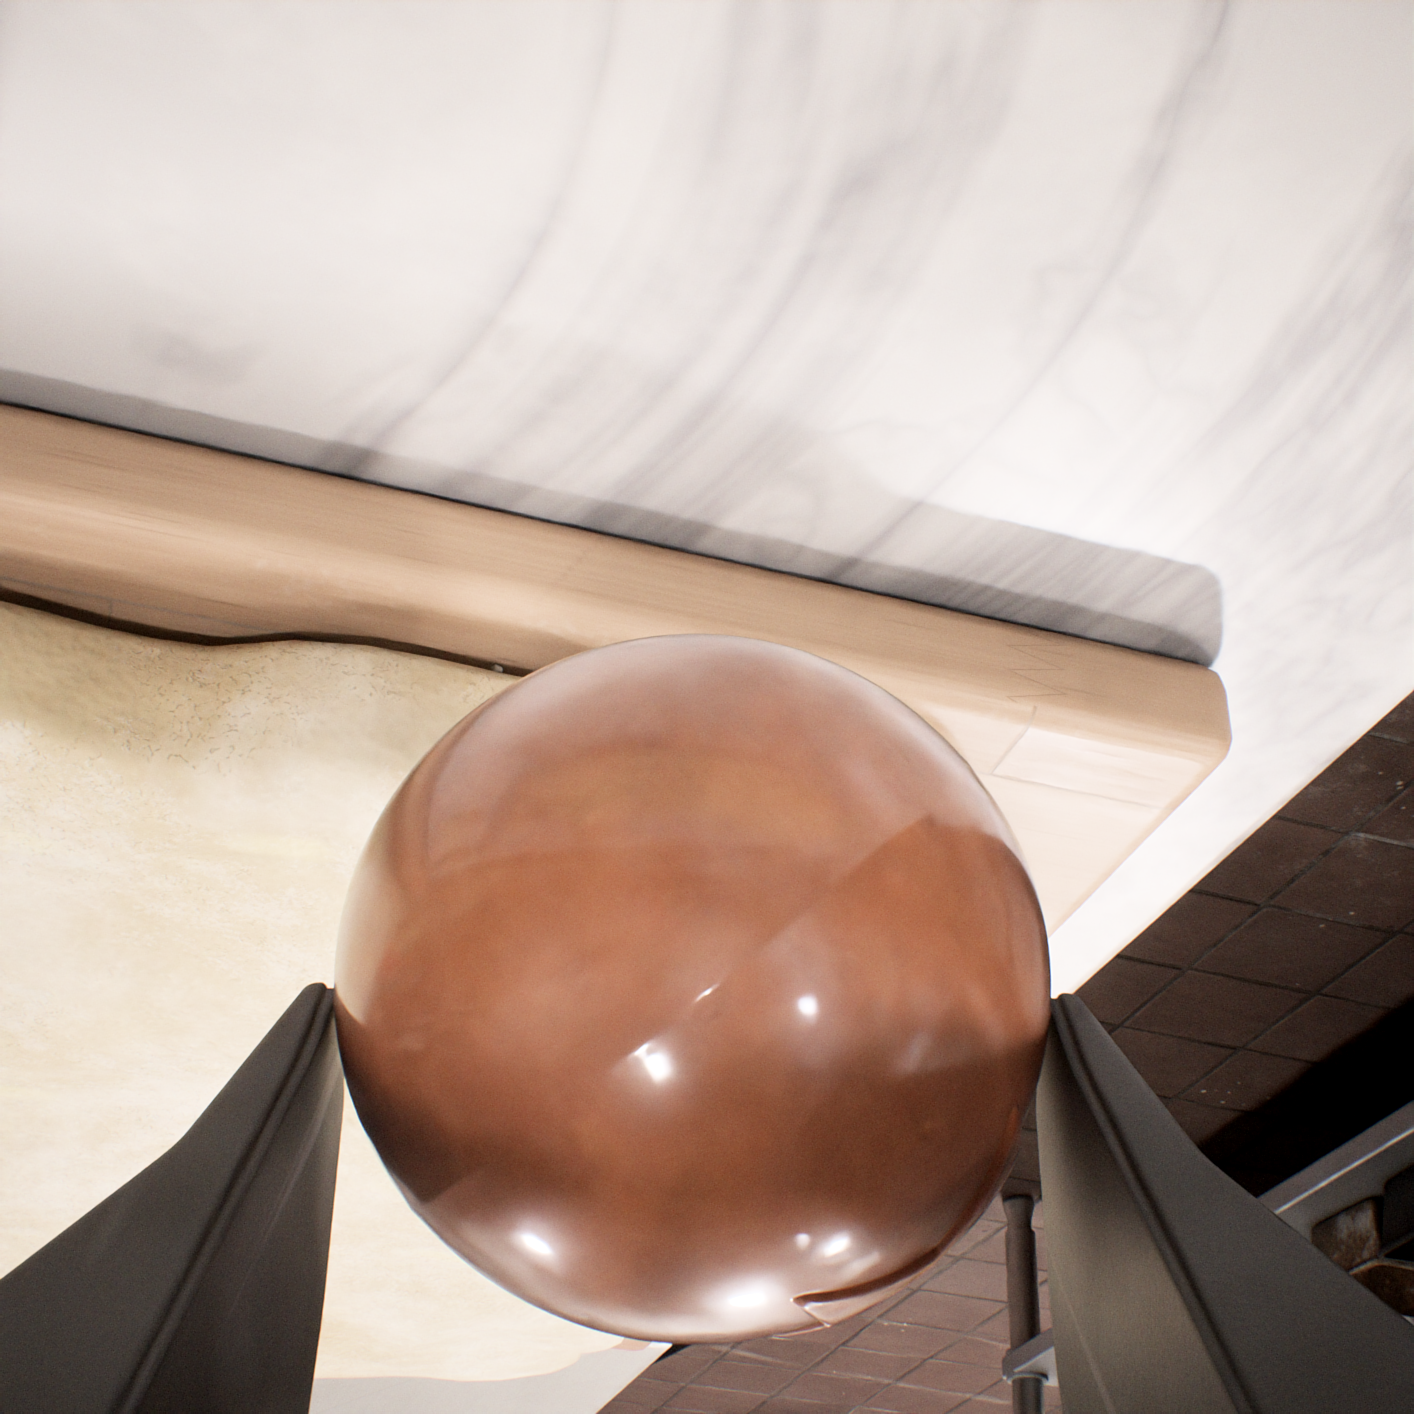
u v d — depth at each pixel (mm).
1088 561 269
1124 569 270
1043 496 258
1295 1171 2759
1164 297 230
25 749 247
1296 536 263
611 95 209
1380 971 2281
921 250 225
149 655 255
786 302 232
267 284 233
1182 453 251
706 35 203
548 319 236
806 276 229
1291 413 244
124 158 219
